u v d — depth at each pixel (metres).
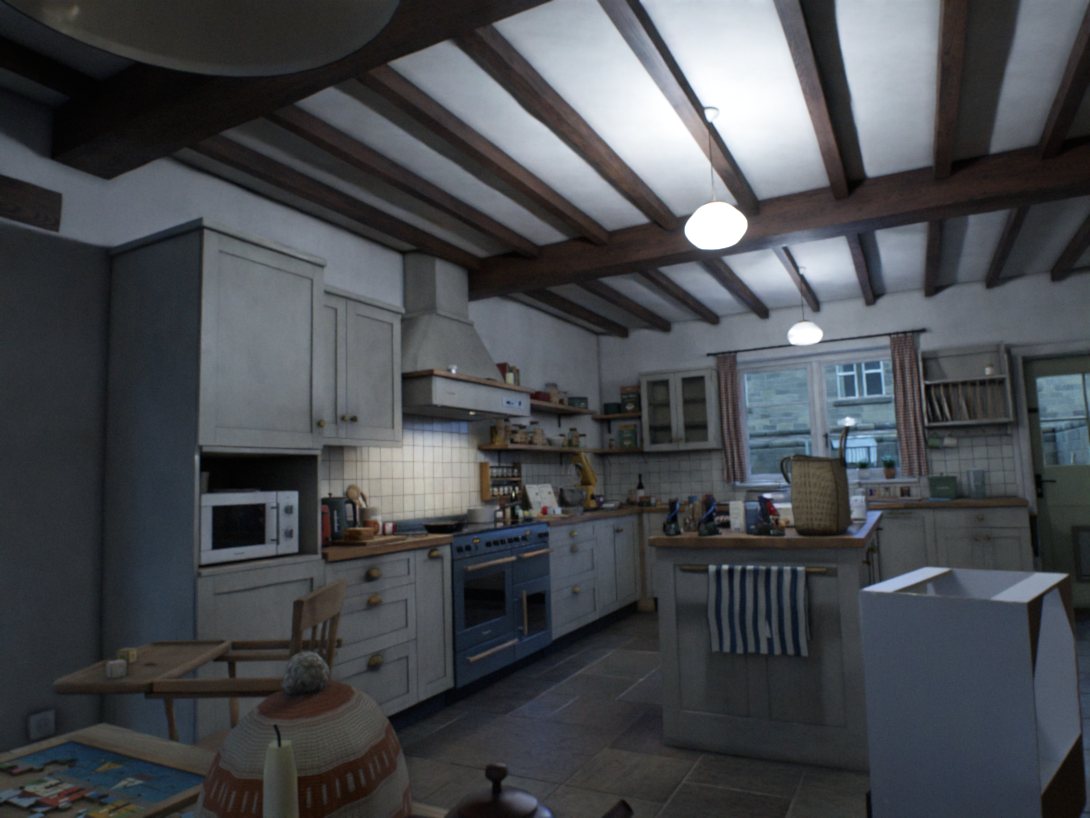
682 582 3.059
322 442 2.961
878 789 1.996
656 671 4.212
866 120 2.979
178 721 2.387
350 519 3.885
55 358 2.582
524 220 4.038
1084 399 5.453
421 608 3.451
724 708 2.931
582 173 3.438
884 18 2.288
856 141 3.172
